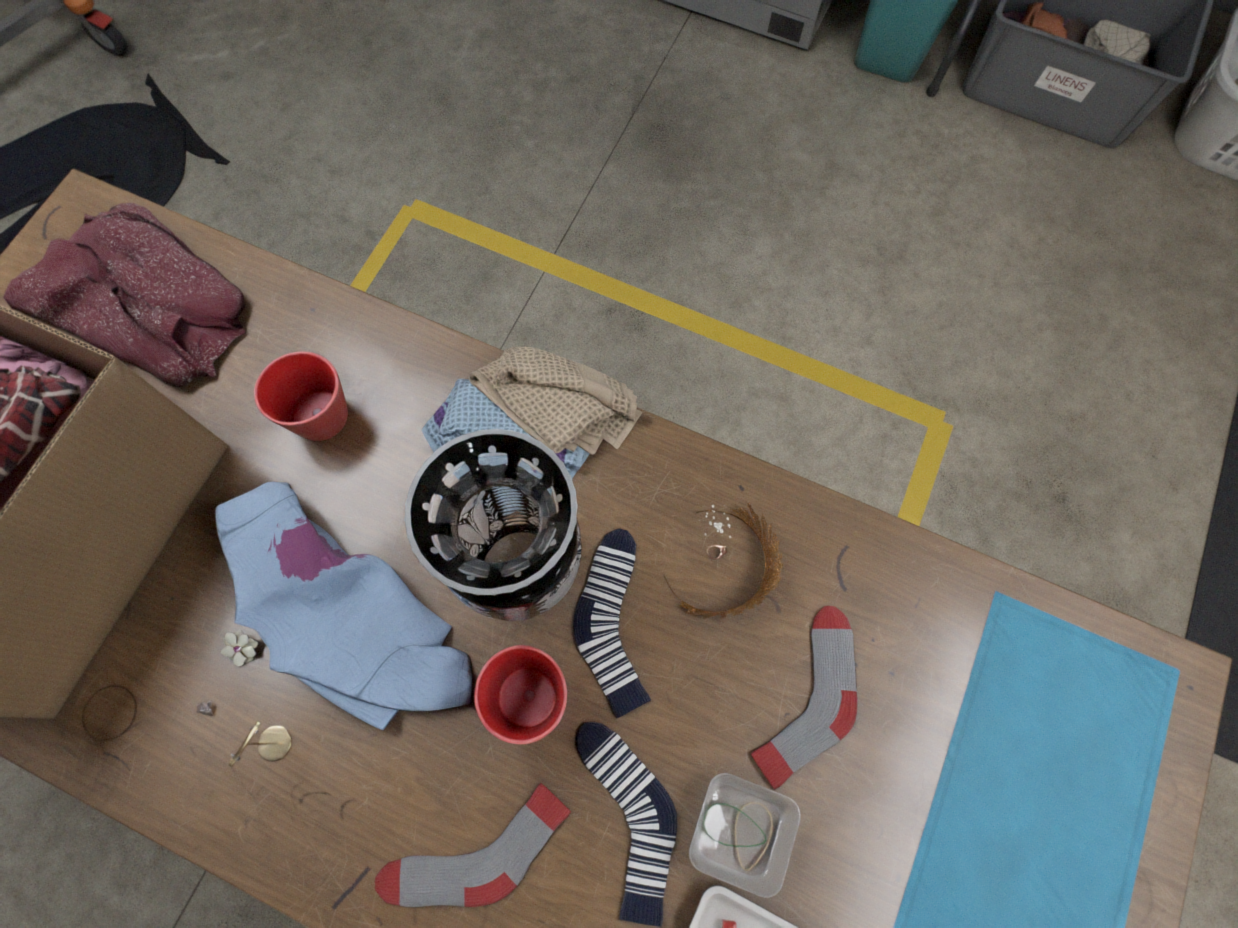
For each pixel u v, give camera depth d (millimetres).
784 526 1066
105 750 969
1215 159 2201
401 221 2125
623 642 1015
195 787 955
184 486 1041
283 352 1149
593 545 1057
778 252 2099
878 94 2277
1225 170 2168
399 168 2183
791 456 1909
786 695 994
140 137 2206
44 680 934
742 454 1100
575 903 916
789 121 2243
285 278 1190
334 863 929
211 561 1047
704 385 1970
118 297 1114
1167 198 2162
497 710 966
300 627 991
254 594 980
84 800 950
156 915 1580
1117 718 986
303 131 2224
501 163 2190
